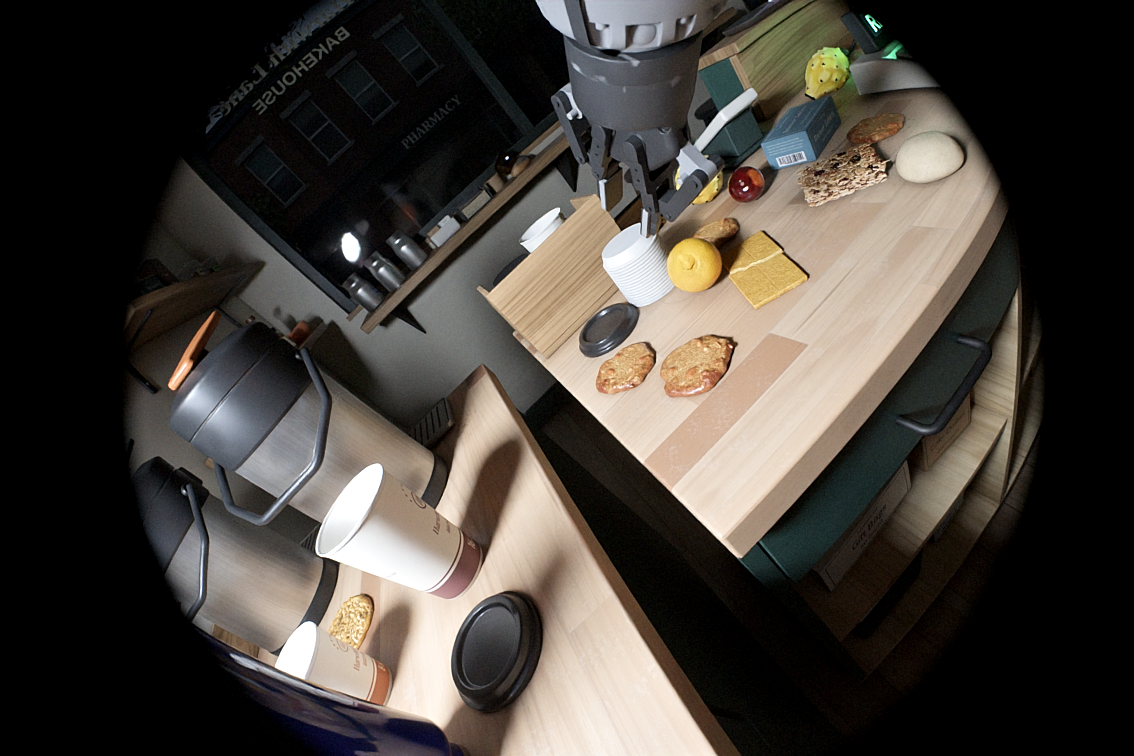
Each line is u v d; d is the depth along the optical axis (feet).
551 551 1.133
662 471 1.081
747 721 1.049
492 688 0.876
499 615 1.040
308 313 5.361
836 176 1.368
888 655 2.484
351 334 5.682
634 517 3.115
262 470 1.324
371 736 0.645
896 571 1.765
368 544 1.010
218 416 1.195
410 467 1.656
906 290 0.954
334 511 1.181
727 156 2.179
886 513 1.903
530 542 1.209
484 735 0.854
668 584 1.946
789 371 1.036
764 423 0.981
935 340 1.068
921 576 2.412
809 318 1.109
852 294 1.063
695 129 6.652
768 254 1.398
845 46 2.363
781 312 1.195
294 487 1.254
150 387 2.517
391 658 1.225
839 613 1.810
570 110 0.916
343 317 5.565
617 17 0.489
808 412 0.923
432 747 0.727
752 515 0.872
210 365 1.176
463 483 1.686
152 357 2.760
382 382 6.078
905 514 1.902
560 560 1.091
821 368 0.978
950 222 0.984
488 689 0.880
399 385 6.195
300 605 1.611
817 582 1.972
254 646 1.853
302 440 1.362
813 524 1.107
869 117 1.616
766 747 0.935
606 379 1.472
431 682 1.059
